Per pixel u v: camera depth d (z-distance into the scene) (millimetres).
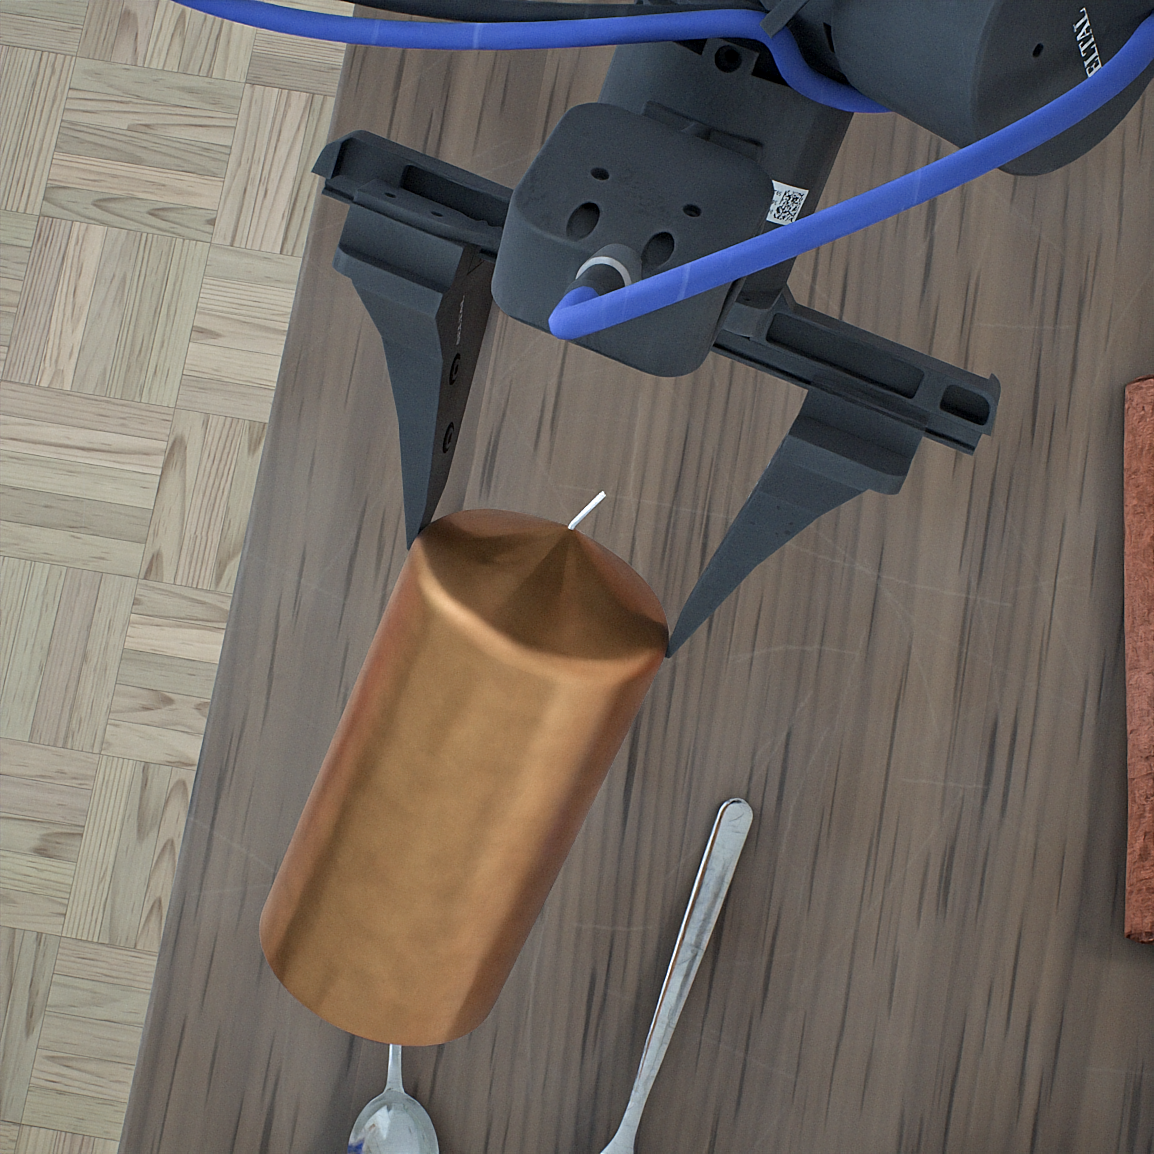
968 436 549
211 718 760
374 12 812
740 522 560
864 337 550
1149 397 768
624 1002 739
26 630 1530
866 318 787
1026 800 753
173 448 1556
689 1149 730
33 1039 1474
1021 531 771
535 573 567
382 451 778
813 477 536
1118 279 790
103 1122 1463
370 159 560
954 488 775
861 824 751
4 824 1503
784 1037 737
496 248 548
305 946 615
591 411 781
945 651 763
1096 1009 738
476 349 595
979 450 777
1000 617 765
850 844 750
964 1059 735
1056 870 748
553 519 773
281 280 1580
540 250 456
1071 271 791
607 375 783
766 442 778
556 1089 734
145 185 1595
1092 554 770
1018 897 746
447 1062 736
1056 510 773
